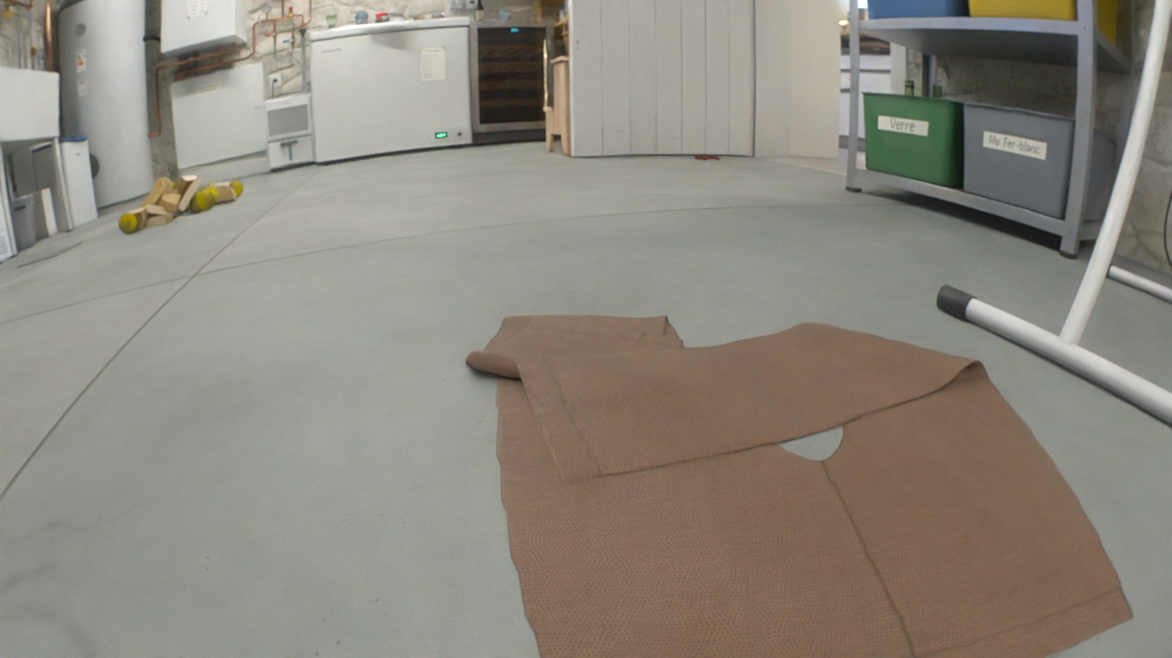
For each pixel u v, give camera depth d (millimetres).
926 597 185
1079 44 650
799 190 1335
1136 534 184
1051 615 157
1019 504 227
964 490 246
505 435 317
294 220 1103
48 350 447
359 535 237
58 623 145
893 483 259
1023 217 906
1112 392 327
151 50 2610
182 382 379
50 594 158
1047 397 331
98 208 2393
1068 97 955
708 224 880
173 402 347
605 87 2029
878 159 1291
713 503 258
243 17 2754
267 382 382
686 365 392
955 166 1102
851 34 1230
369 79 2856
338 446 306
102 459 268
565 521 249
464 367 405
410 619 193
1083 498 222
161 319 529
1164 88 683
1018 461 261
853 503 249
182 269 763
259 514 243
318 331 477
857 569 207
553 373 362
